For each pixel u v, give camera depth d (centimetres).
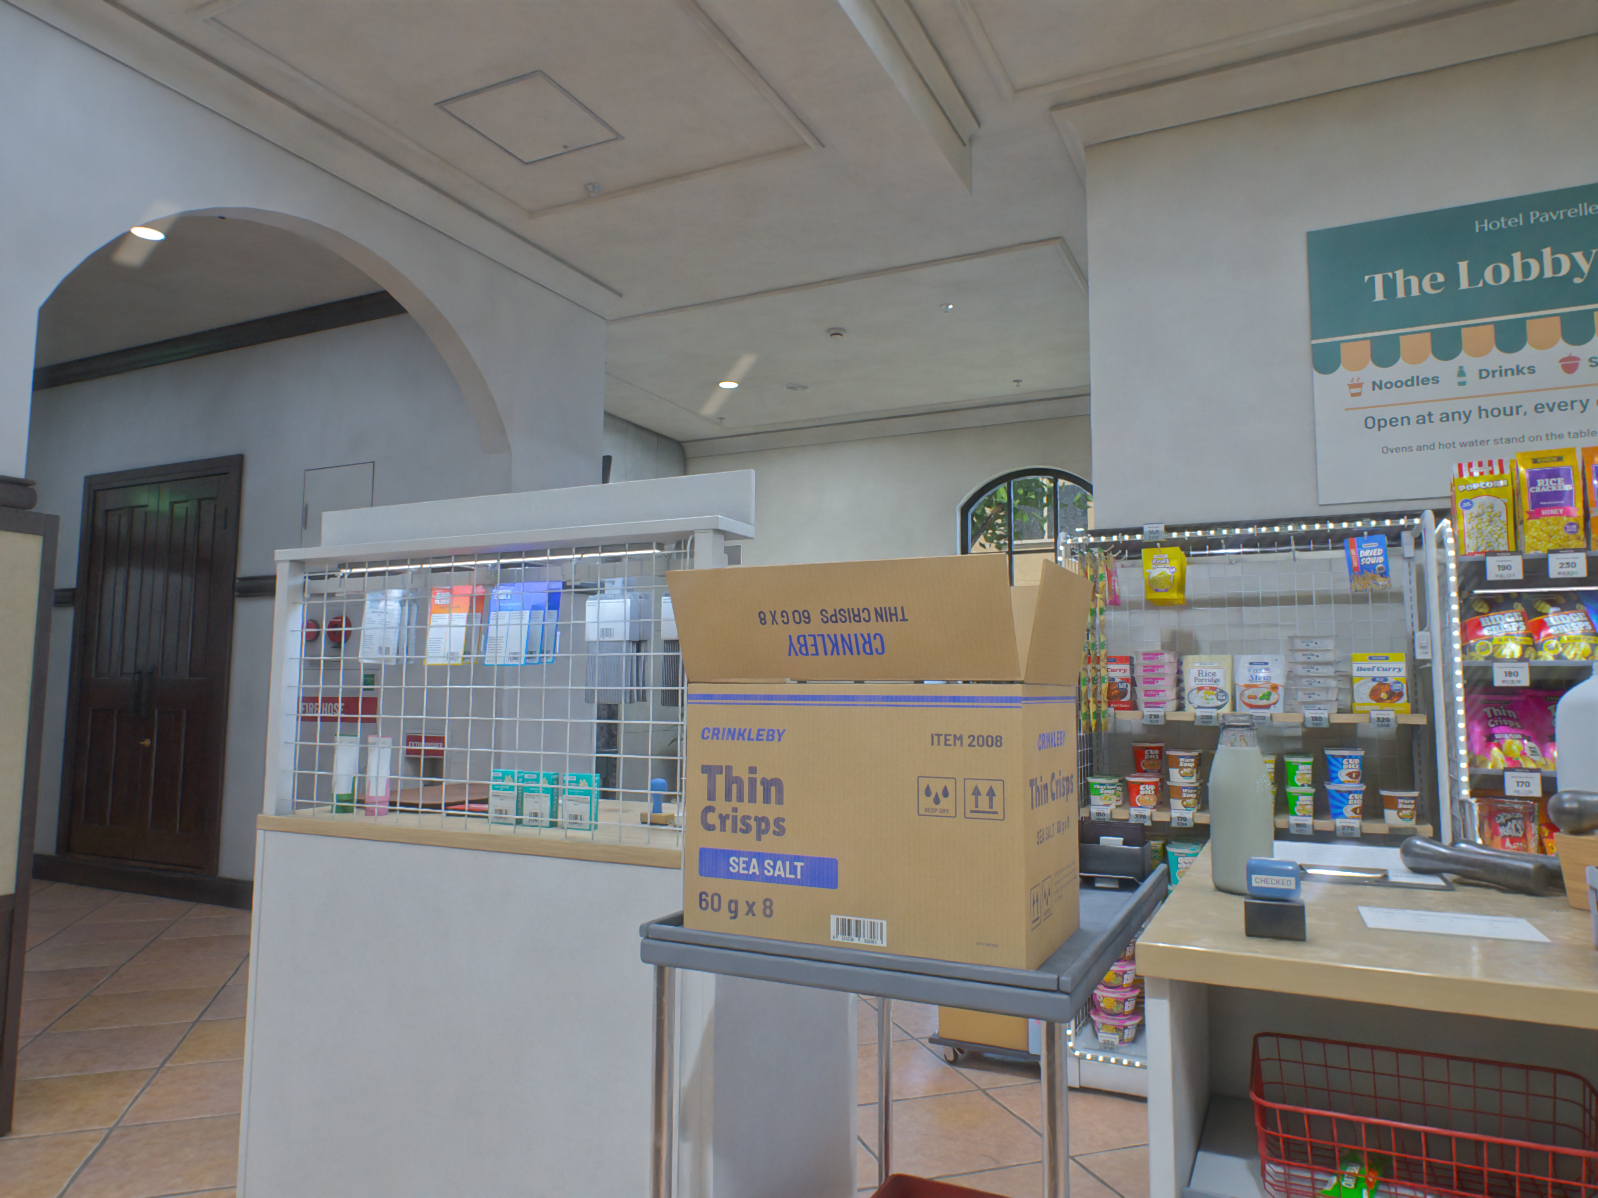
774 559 832.0
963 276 520.8
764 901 111.8
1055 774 113.4
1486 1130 112.0
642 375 687.8
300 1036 175.4
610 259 502.7
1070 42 332.8
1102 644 302.8
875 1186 237.0
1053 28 325.9
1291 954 89.6
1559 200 307.8
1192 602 331.8
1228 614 337.8
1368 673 287.1
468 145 398.0
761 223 463.0
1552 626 266.8
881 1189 161.0
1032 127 383.1
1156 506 350.9
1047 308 563.6
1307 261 337.3
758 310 569.0
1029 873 101.6
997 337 610.2
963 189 385.0
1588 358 301.1
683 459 875.0
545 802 169.4
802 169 414.9
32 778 268.9
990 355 642.9
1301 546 328.5
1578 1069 109.0
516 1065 155.2
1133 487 354.8
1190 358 350.5
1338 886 121.3
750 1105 149.1
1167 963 92.5
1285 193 342.2
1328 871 124.7
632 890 149.2
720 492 160.0
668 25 325.5
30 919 502.9
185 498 583.1
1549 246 307.8
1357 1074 117.6
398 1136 164.0
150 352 604.9
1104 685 302.0
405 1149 163.1
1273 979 88.7
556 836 158.9
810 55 304.3
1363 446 324.5
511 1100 155.0
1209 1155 106.9
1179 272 354.7
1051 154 402.2
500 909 159.3
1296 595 329.6
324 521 198.3
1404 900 113.3
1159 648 346.2
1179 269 354.8
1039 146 396.4
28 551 270.2
